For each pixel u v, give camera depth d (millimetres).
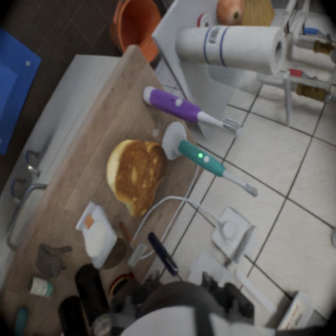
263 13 590
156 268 576
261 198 470
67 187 339
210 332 61
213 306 110
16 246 407
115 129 366
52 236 348
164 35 416
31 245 324
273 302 370
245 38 296
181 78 486
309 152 435
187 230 563
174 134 445
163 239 583
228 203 519
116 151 336
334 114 423
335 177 378
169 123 450
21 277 327
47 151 543
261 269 410
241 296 167
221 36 334
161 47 421
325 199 378
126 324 151
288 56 571
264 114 551
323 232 359
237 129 220
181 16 427
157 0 1130
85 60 692
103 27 991
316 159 419
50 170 460
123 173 339
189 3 428
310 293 333
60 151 464
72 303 399
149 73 374
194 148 406
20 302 338
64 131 506
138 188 383
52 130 598
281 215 427
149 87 370
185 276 512
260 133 537
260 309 380
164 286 129
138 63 353
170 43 432
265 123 539
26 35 774
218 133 630
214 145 621
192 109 274
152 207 503
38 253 338
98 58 582
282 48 286
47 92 918
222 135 617
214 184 566
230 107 640
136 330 73
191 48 400
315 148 429
